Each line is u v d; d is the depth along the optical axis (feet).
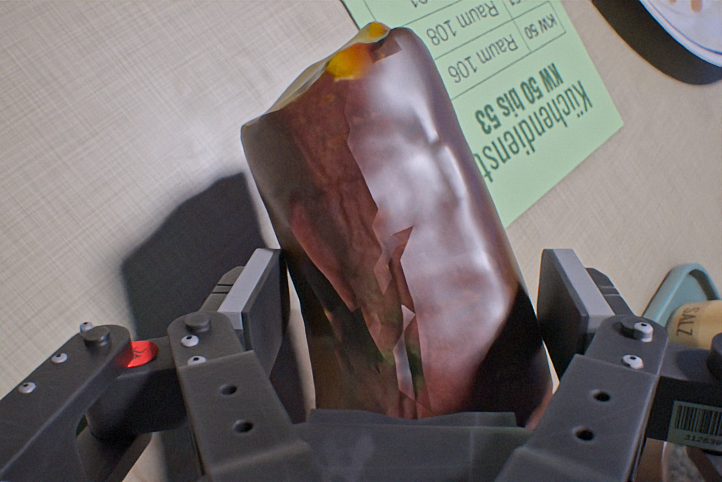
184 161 0.695
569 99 1.068
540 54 1.047
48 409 0.287
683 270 1.112
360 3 0.859
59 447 0.285
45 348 0.589
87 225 0.629
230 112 0.735
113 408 0.348
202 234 0.692
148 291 0.651
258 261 0.463
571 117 1.062
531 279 0.950
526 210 0.969
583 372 0.274
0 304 0.574
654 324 0.342
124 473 0.346
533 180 0.982
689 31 1.259
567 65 1.082
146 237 0.659
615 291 0.419
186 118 0.705
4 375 0.566
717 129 1.349
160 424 0.361
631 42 1.219
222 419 0.253
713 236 1.261
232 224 0.713
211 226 0.700
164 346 0.372
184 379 0.282
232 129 0.732
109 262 0.635
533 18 1.055
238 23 0.760
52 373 0.317
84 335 0.346
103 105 0.657
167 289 0.662
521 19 1.037
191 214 0.690
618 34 1.198
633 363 0.303
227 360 0.297
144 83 0.685
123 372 0.345
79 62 0.650
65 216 0.619
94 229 0.632
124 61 0.677
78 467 0.300
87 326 0.353
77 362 0.327
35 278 0.595
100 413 0.348
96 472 0.331
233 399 0.266
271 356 0.448
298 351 0.729
